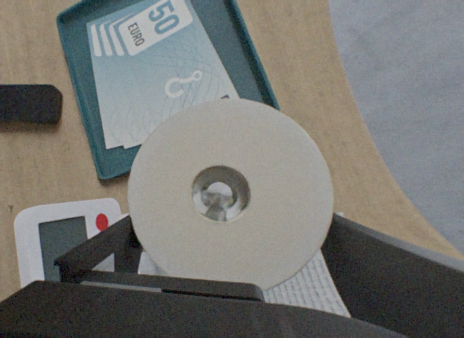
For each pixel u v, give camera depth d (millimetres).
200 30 229
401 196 188
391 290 76
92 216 204
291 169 104
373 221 190
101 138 254
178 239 115
